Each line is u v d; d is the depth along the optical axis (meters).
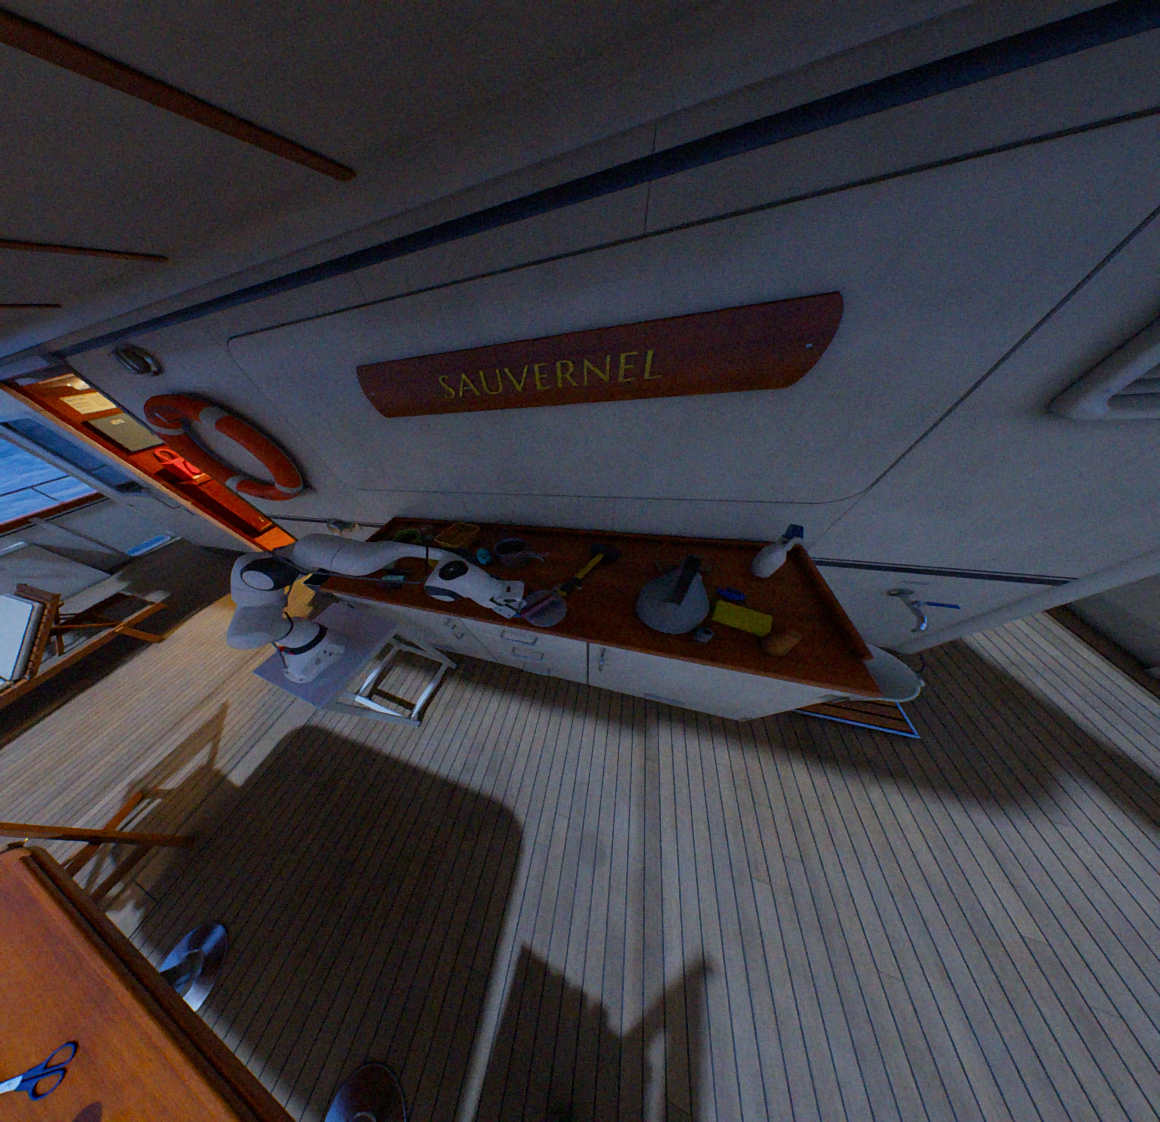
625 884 0.933
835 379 0.595
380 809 1.171
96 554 3.026
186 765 1.409
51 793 1.391
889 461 0.692
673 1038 0.727
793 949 0.802
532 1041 0.749
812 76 0.365
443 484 1.201
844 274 0.482
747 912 0.859
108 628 2.331
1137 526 0.670
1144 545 0.698
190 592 2.578
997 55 0.329
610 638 0.814
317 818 1.176
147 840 1.091
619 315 0.604
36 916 0.620
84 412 2.339
